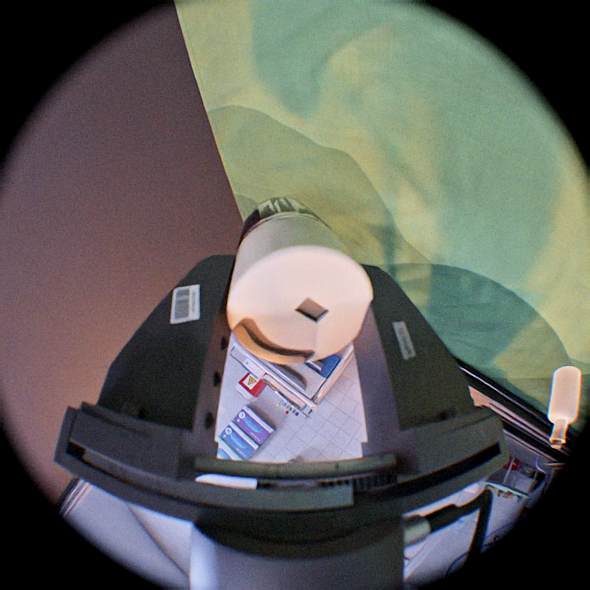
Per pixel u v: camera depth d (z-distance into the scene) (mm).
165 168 218
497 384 211
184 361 56
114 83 101
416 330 71
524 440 187
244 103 173
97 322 228
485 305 166
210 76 157
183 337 61
